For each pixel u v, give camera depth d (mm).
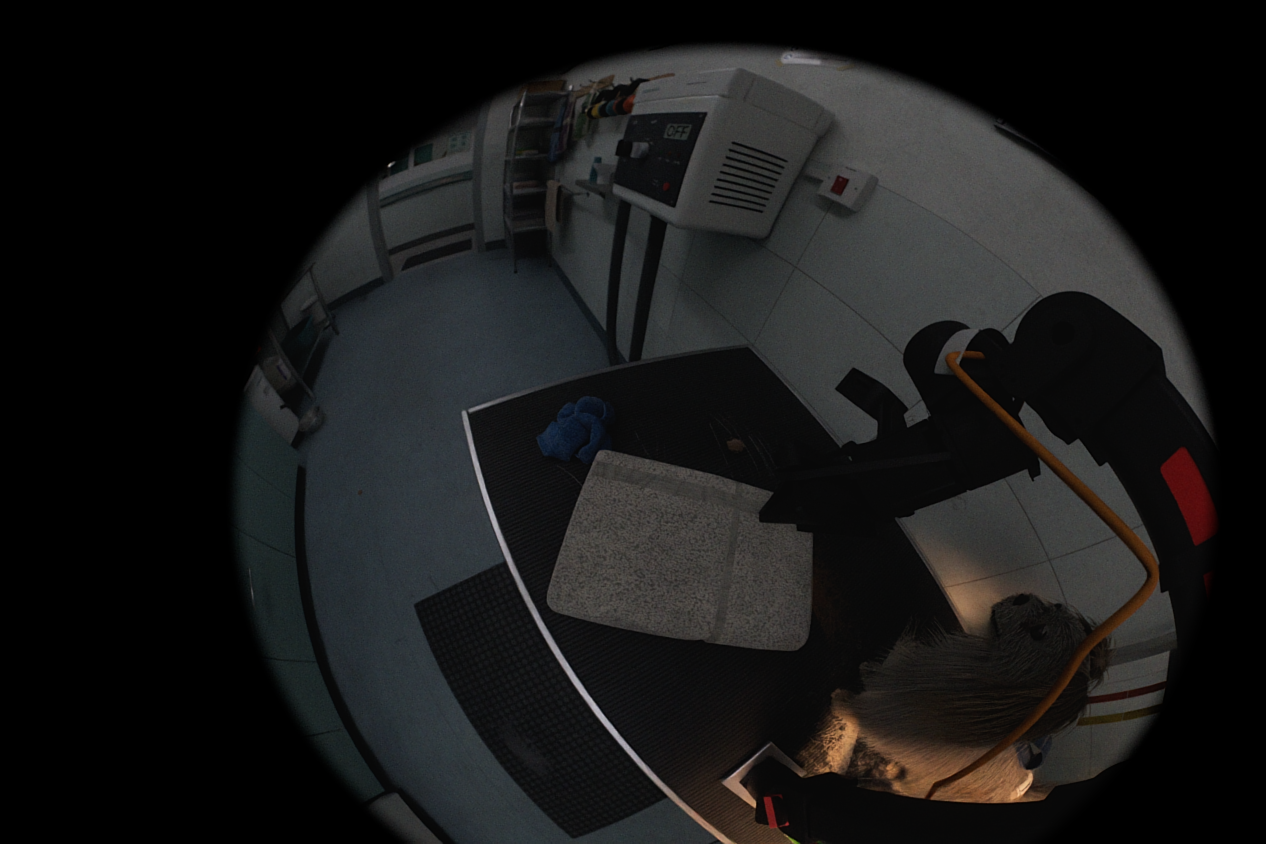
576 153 807
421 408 1058
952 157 160
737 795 253
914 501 166
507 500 339
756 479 471
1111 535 242
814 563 435
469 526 956
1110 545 245
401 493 885
